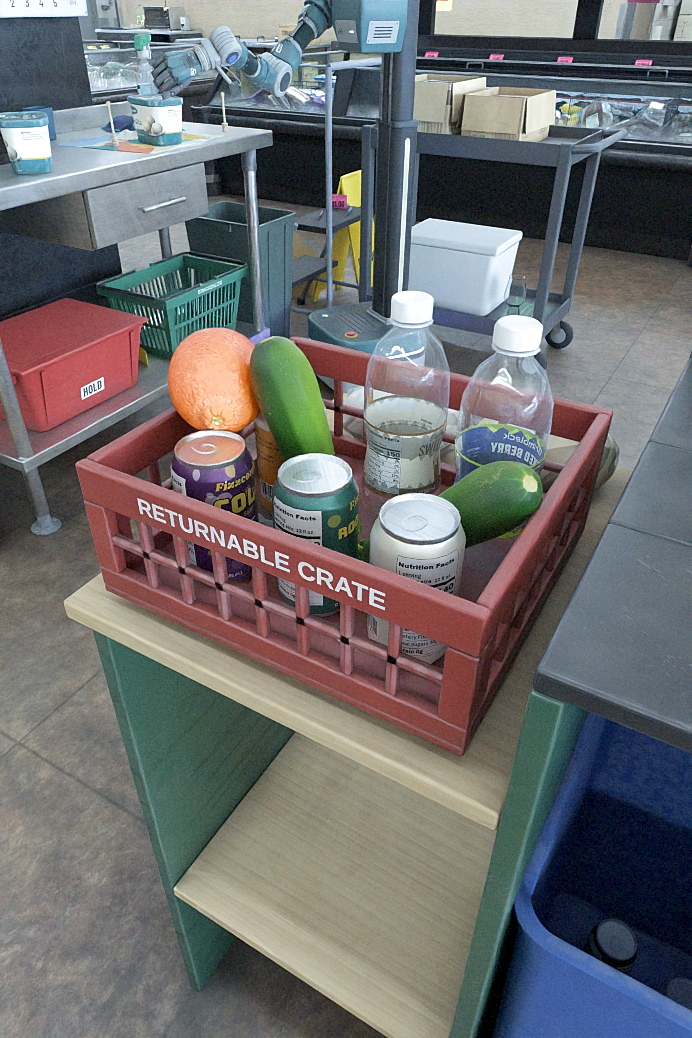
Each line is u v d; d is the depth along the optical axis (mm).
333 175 5073
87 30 11515
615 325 3410
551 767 448
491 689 500
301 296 3597
